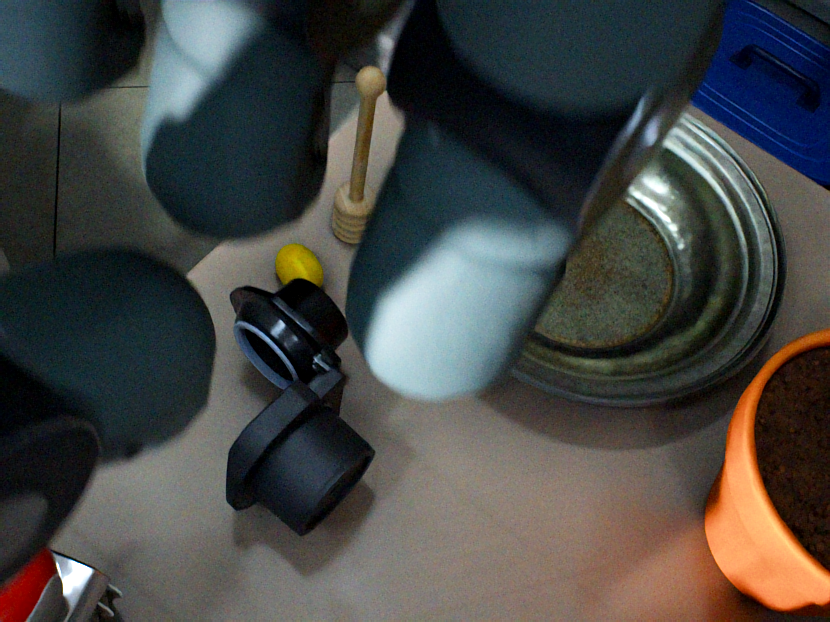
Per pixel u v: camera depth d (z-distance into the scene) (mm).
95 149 1563
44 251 1465
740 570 390
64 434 58
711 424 446
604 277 477
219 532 397
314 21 56
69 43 71
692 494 429
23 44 70
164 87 63
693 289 476
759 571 372
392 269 60
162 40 63
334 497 393
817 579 324
